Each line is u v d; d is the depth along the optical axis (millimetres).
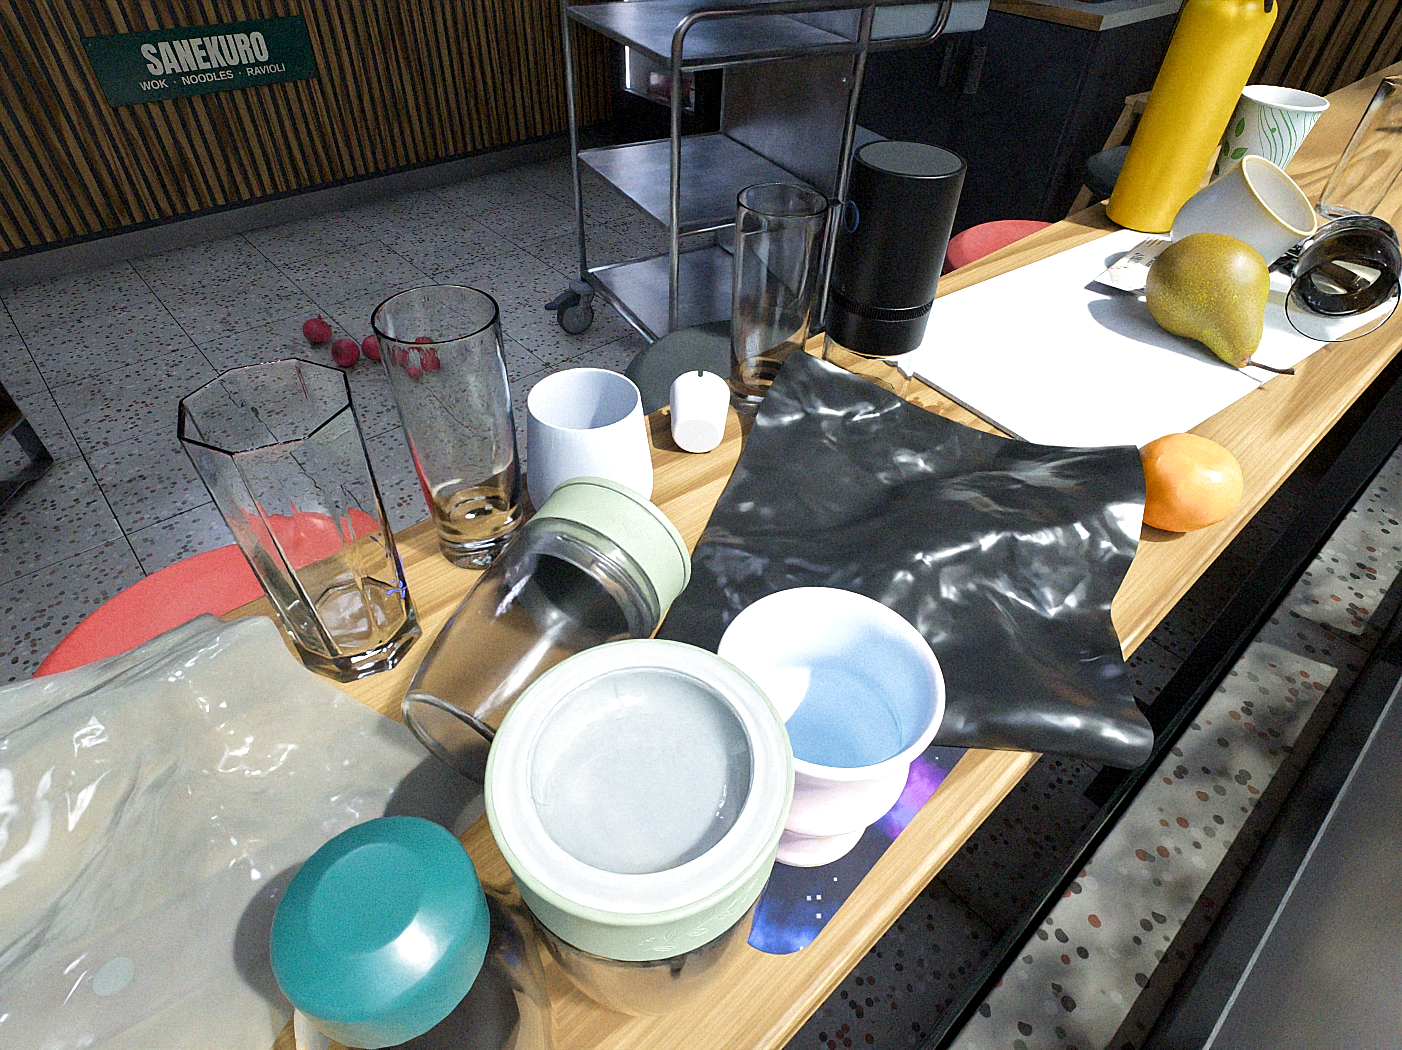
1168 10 2311
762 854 185
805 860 303
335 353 2355
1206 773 849
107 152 2644
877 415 513
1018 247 755
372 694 359
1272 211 615
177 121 2727
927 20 1876
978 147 2493
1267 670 956
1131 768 349
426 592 405
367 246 3032
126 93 2591
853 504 465
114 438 2107
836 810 264
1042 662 377
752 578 407
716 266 2535
